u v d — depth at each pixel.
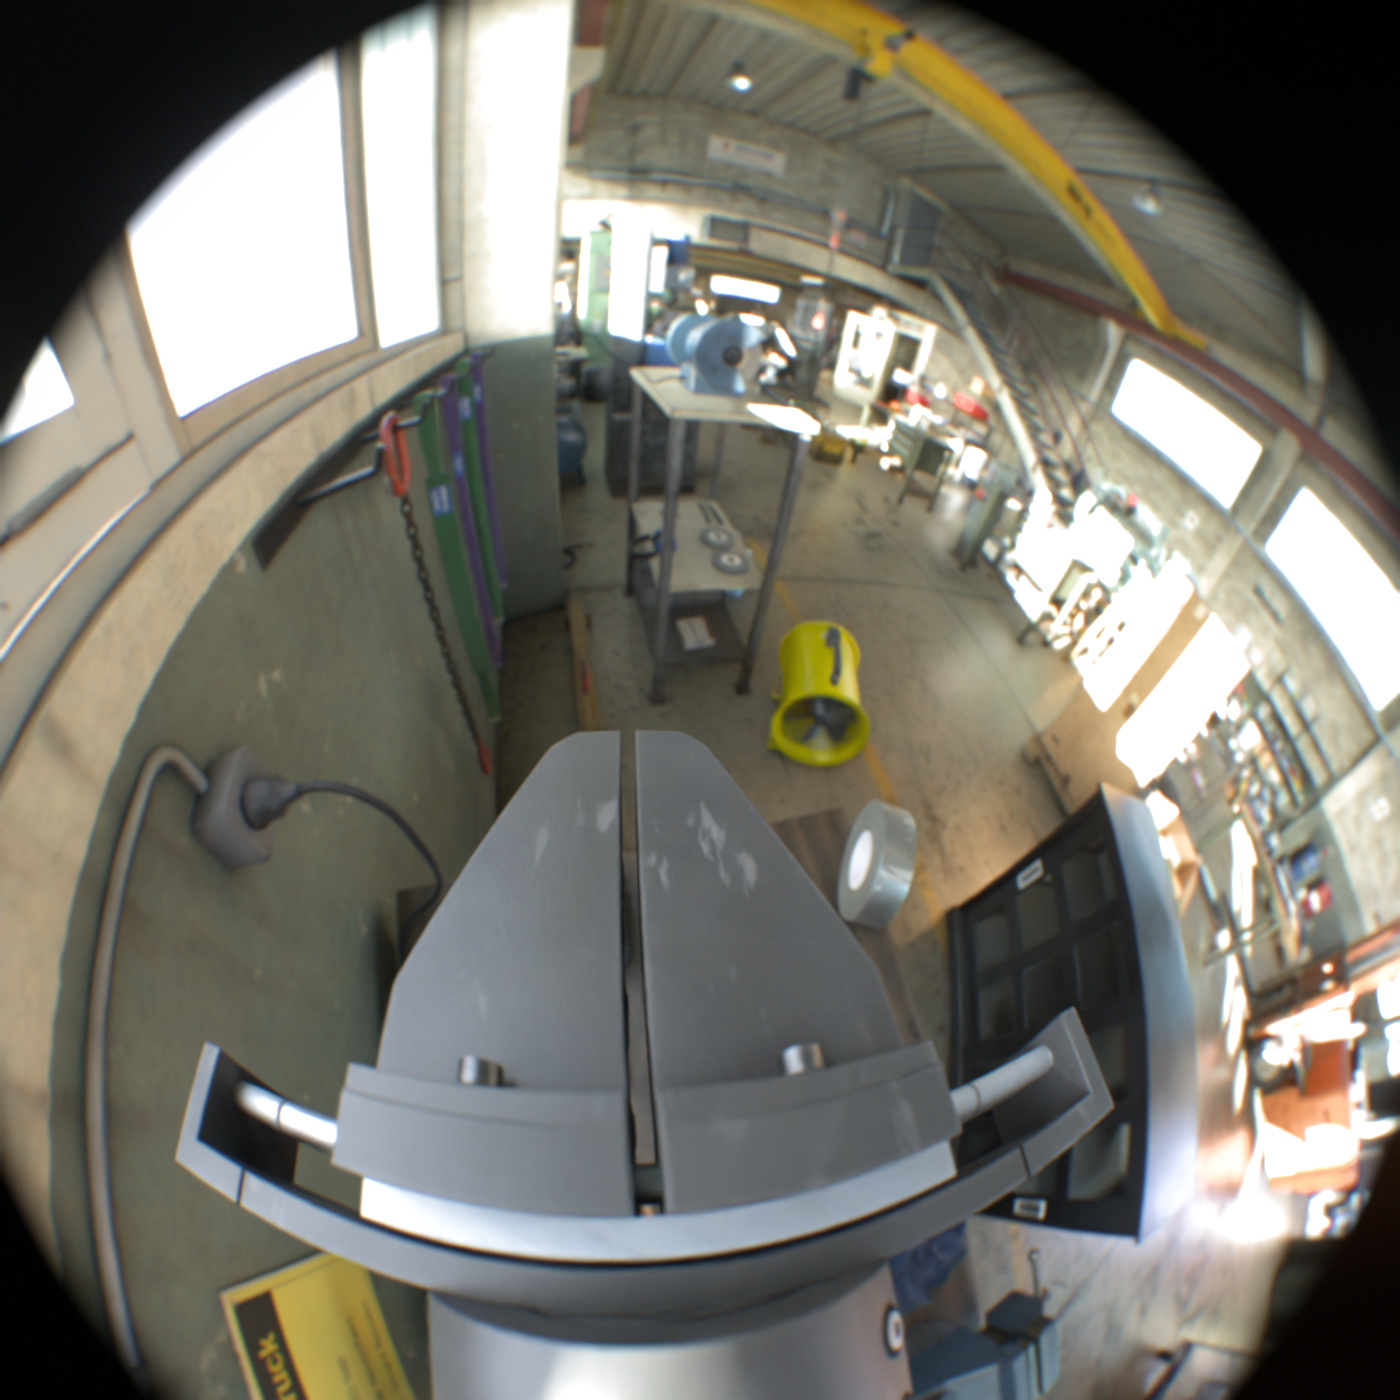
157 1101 0.085
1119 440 3.771
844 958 0.061
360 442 0.438
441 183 0.371
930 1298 0.314
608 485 3.005
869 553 2.906
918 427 3.212
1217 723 3.351
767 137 2.174
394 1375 0.131
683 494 3.005
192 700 0.193
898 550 3.043
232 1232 0.091
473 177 0.398
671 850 0.074
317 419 0.311
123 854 0.104
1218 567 2.648
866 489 3.704
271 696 0.323
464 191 0.433
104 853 0.091
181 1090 0.111
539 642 2.041
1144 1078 0.473
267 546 0.276
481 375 0.994
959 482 4.995
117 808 0.106
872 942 0.590
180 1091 0.110
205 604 0.196
